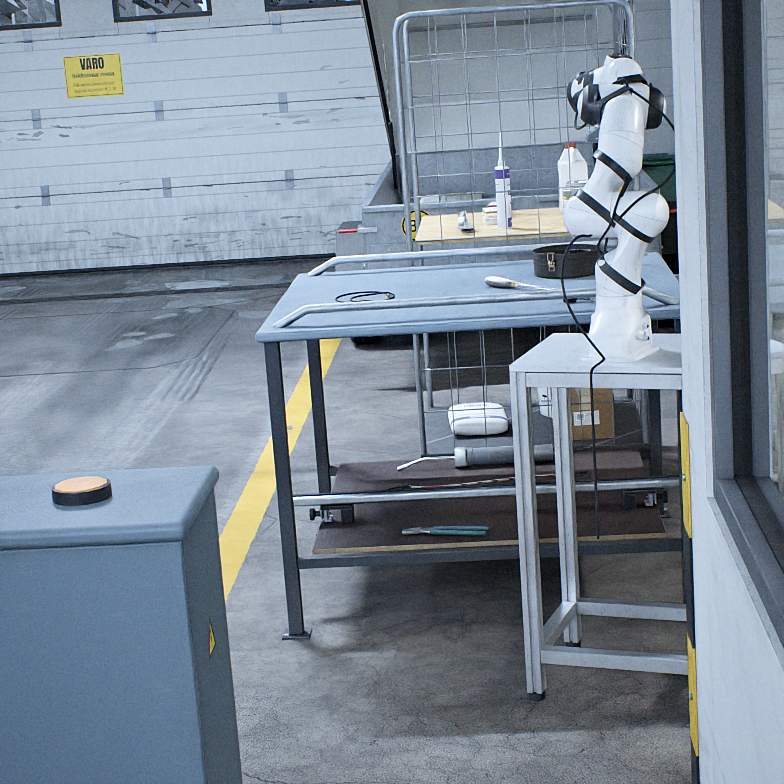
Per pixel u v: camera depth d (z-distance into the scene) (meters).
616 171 4.010
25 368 8.901
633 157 4.017
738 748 2.358
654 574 5.056
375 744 4.018
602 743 3.936
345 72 11.864
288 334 4.536
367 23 8.564
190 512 2.430
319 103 11.922
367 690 4.343
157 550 2.386
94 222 12.214
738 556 2.302
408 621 4.813
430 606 4.921
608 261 4.015
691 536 2.825
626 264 4.005
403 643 4.648
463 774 3.828
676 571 5.068
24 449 7.148
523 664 4.440
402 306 4.560
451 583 5.105
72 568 2.400
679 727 3.993
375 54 8.879
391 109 9.966
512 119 10.048
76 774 2.474
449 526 4.807
